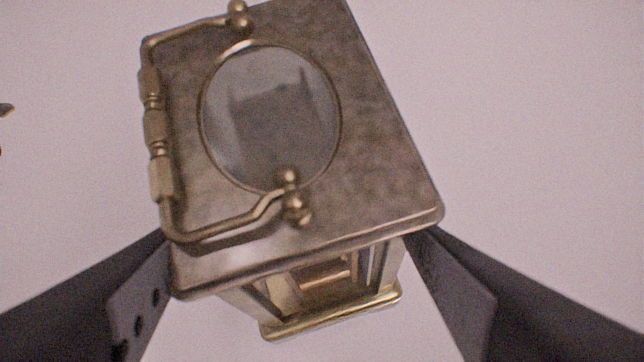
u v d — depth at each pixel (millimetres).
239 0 107
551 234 239
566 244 239
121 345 63
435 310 235
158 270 81
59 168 241
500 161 243
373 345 233
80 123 243
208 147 99
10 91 244
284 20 114
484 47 249
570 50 249
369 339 233
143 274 73
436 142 243
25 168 240
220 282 86
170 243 88
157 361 232
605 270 237
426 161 242
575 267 237
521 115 245
